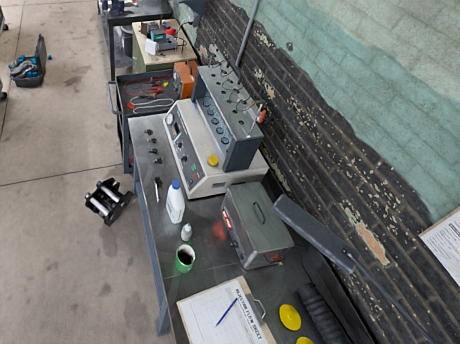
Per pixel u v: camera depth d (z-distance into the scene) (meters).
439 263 0.913
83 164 2.762
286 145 1.532
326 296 1.310
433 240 0.898
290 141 1.499
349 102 1.141
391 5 0.964
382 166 1.049
